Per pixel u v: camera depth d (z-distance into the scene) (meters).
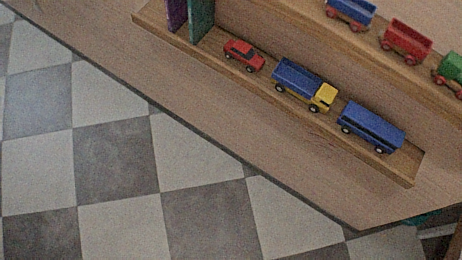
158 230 1.623
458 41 0.530
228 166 1.769
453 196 0.908
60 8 1.491
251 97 1.154
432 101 0.529
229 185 1.734
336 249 1.652
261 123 1.274
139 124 1.814
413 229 1.714
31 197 1.619
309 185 1.506
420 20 0.547
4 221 1.558
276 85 0.834
